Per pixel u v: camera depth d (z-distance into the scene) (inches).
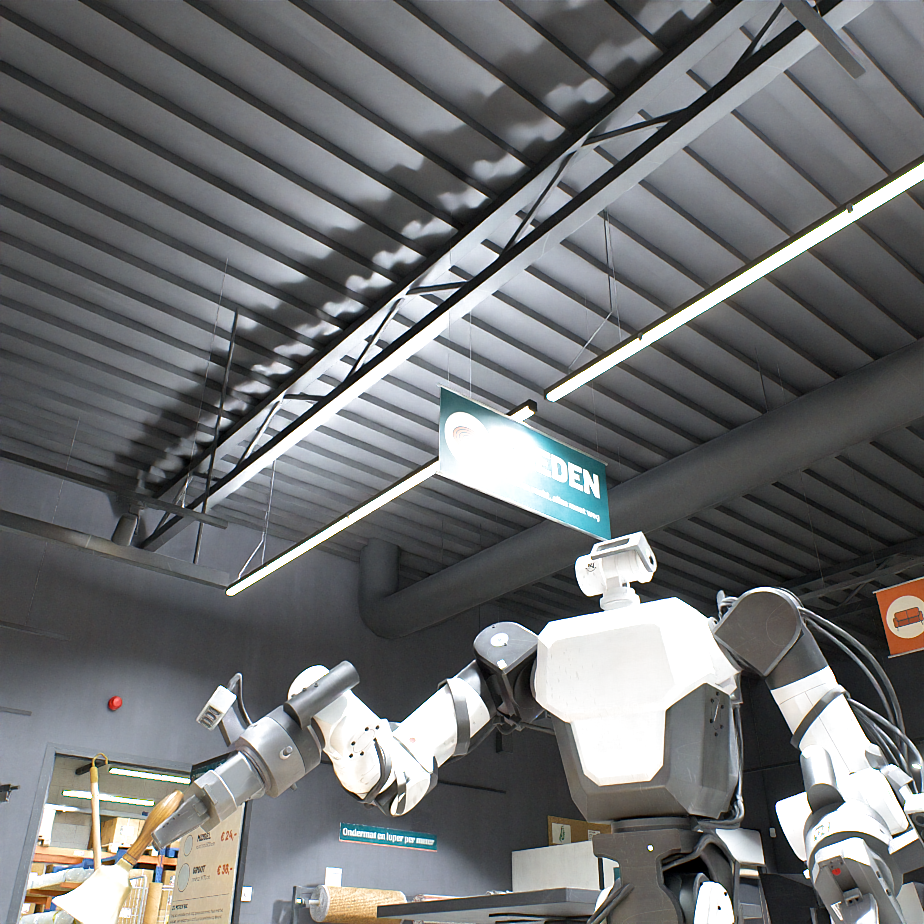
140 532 312.09
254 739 42.92
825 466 302.87
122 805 647.69
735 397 263.07
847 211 142.23
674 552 360.36
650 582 383.18
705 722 50.74
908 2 157.43
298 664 332.09
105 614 293.15
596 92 173.59
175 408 274.50
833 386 210.87
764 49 145.09
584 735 52.01
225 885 142.03
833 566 366.64
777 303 226.76
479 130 182.36
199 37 167.01
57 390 266.52
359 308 229.29
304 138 183.38
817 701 49.74
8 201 201.00
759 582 389.66
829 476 308.77
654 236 210.61
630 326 239.32
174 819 40.42
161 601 307.26
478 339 240.00
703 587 387.65
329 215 201.67
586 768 51.27
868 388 203.04
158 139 187.21
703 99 152.91
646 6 161.27
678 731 50.00
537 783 384.60
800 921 281.76
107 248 213.18
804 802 39.98
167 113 178.30
